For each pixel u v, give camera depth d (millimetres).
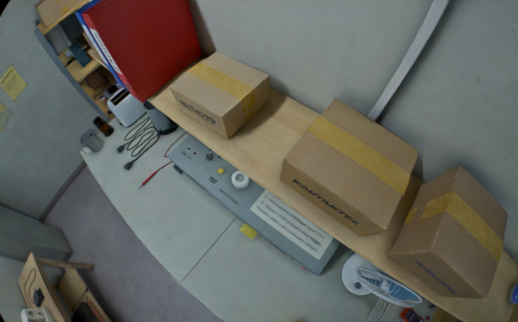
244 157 474
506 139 225
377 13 256
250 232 829
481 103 232
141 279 1541
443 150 357
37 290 719
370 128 383
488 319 261
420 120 352
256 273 839
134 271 1568
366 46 317
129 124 1170
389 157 354
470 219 266
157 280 1550
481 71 199
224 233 916
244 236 912
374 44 304
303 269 848
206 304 770
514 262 320
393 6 230
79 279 1221
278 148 486
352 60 359
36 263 822
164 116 1061
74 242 1625
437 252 247
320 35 358
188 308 1460
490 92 206
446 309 307
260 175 454
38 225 1298
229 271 840
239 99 437
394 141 371
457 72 233
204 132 505
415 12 214
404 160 352
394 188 326
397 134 419
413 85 311
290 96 565
